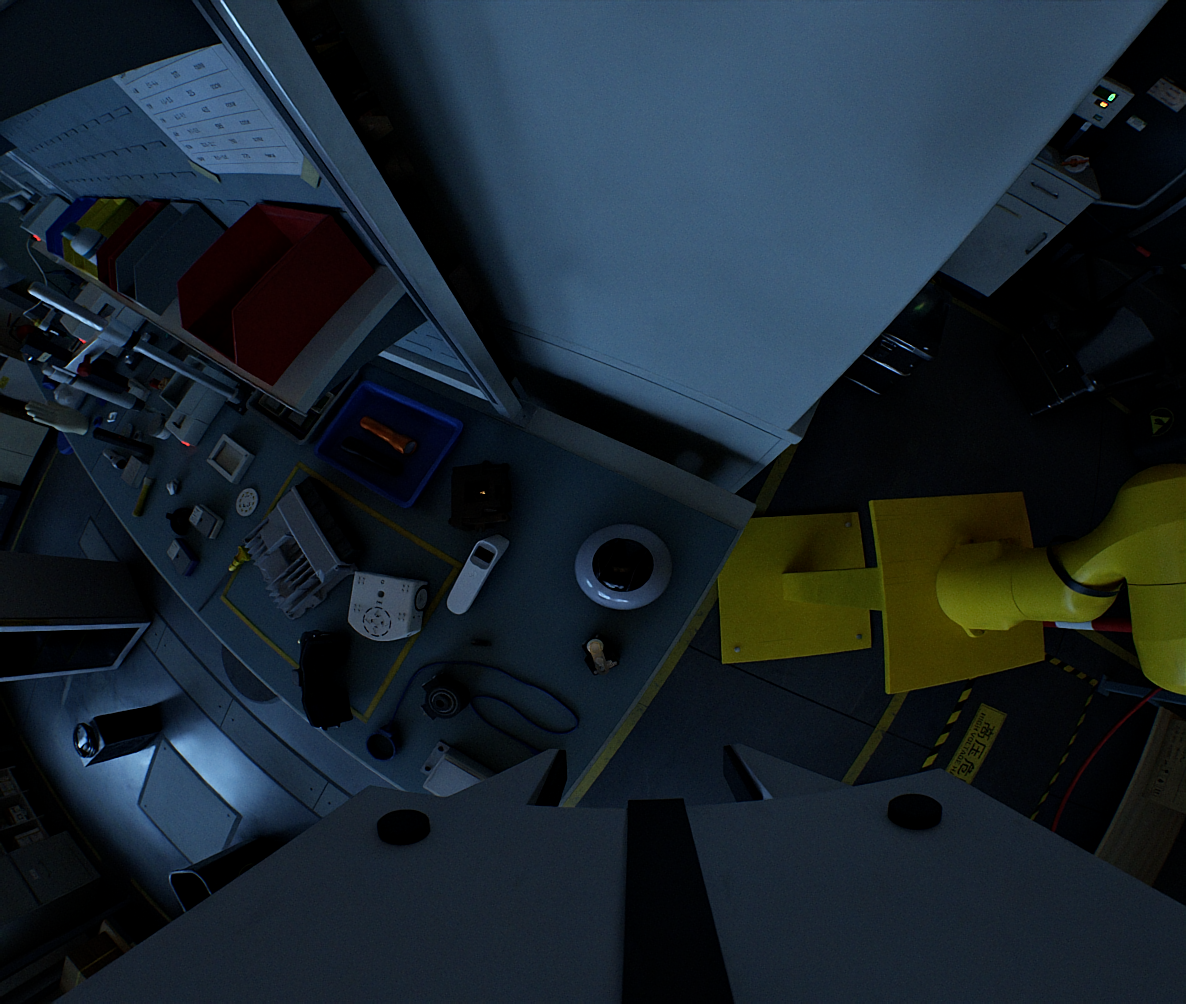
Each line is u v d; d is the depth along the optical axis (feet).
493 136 0.848
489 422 2.256
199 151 0.787
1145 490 0.760
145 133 0.745
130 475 2.404
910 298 0.779
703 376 1.633
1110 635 3.585
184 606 4.859
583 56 0.552
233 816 3.993
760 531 4.439
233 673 2.957
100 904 3.480
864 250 0.732
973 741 3.554
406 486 2.194
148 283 1.176
